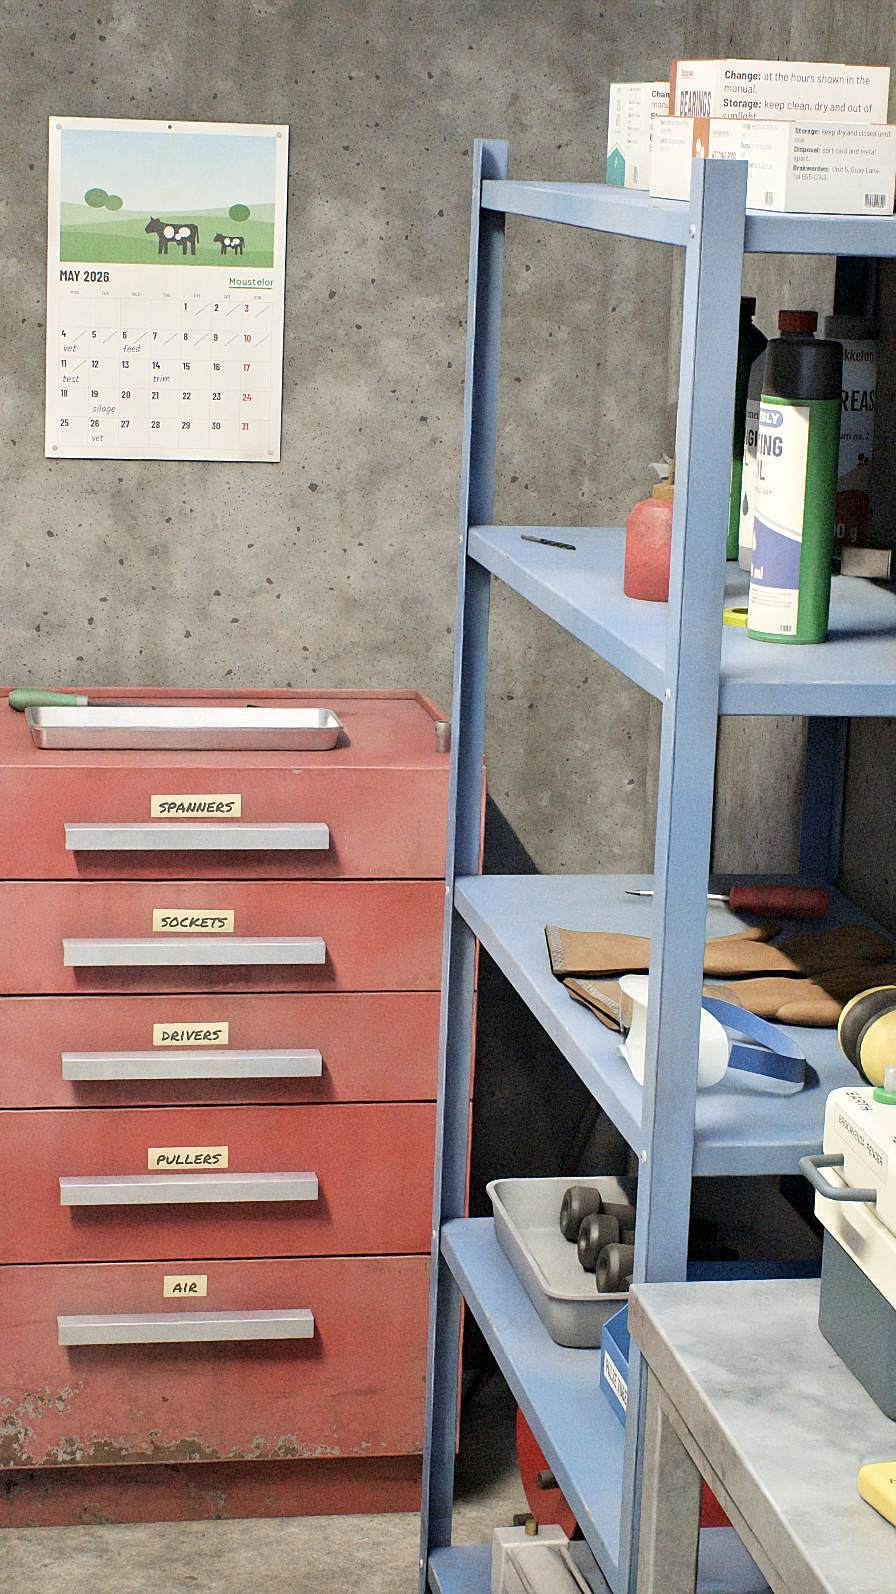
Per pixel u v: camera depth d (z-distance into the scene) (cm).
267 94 406.3
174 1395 388.2
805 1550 207.8
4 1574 379.9
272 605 420.0
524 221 415.4
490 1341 321.7
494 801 430.8
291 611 420.6
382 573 421.7
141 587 416.5
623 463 424.3
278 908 377.8
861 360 315.7
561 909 330.4
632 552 288.6
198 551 416.8
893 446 330.5
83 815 371.4
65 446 410.5
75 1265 382.5
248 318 411.2
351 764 377.1
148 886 374.5
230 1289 386.6
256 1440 391.2
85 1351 385.1
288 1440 392.0
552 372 420.1
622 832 434.9
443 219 413.5
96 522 413.7
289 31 405.2
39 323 407.2
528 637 426.9
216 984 378.4
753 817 381.9
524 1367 310.5
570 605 285.9
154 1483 394.2
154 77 403.4
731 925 326.6
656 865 253.6
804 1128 261.6
